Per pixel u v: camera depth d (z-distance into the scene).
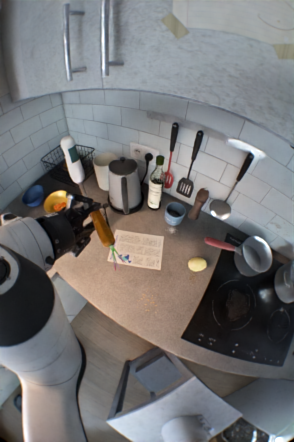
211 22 0.063
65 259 0.551
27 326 0.052
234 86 0.118
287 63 0.056
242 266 0.518
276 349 0.299
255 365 0.280
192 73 0.131
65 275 0.510
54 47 0.152
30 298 0.066
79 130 0.812
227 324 0.414
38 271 0.091
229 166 0.504
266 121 0.124
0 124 0.440
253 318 0.414
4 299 0.052
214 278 0.531
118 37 0.120
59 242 0.195
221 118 0.399
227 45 0.081
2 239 0.119
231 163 0.491
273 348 0.307
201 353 0.355
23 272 0.076
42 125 0.676
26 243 0.140
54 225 0.197
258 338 0.355
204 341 0.381
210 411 0.169
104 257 0.573
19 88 0.331
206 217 0.717
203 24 0.070
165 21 0.082
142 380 0.627
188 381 0.283
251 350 0.328
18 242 0.132
